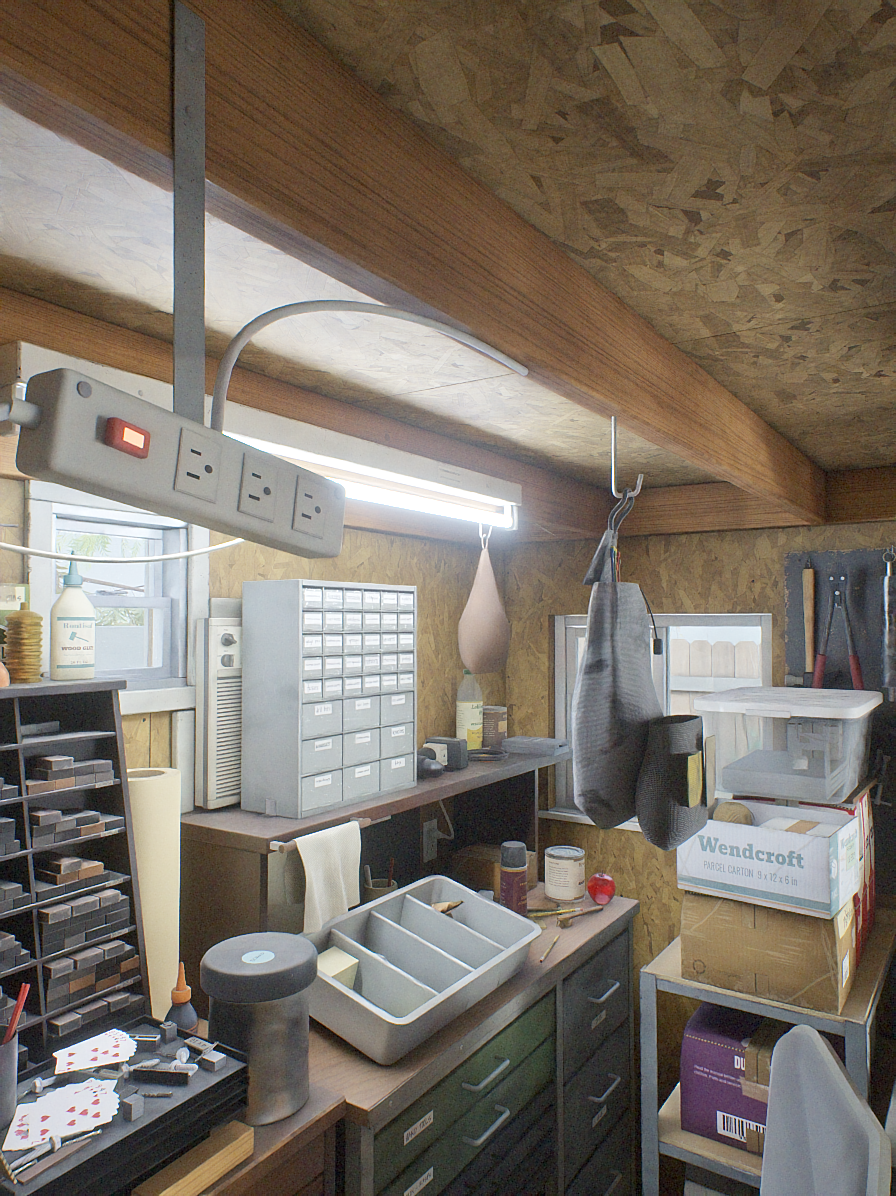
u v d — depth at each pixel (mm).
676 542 2542
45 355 1012
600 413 1076
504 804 2474
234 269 977
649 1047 1779
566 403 1571
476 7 565
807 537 2342
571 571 2727
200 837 1606
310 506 525
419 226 692
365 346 1247
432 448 1792
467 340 775
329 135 600
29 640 1328
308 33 589
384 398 1535
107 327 1142
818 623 2299
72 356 1042
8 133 711
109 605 1616
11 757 1261
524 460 2121
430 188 706
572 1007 1954
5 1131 1017
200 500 455
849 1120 1132
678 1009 2511
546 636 2771
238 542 1340
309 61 584
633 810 1049
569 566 2732
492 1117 1646
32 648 1334
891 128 705
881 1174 1039
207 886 1598
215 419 519
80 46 439
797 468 1971
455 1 559
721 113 682
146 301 1075
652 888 2561
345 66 616
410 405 1584
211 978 1239
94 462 402
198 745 1723
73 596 1394
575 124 695
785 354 1289
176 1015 1332
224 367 525
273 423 1326
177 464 441
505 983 1751
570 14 571
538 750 2457
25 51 414
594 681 1028
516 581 2837
